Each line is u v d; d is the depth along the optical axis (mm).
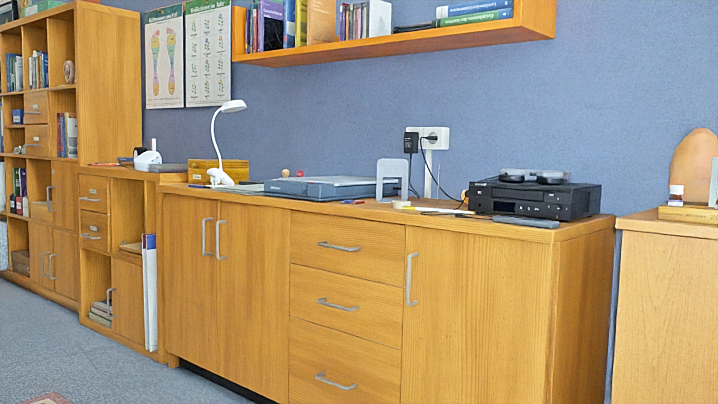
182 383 2225
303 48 1987
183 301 2232
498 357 1355
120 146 3032
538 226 1268
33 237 3364
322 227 1710
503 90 1747
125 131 3046
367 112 2101
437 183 1822
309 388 1791
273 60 2190
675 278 1100
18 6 4956
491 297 1358
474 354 1397
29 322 2916
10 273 3641
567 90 1620
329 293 1708
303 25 2054
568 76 1616
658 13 1458
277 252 1851
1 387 2155
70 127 3041
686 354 1096
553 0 1605
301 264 1780
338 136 2203
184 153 2897
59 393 2115
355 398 1666
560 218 1358
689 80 1422
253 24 2188
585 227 1373
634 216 1184
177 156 2940
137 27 3049
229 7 2556
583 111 1595
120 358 2464
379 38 1768
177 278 2250
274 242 1857
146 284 2458
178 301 2255
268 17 2184
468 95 1826
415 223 1463
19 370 2315
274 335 1886
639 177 1511
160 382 2230
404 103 1991
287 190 1789
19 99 3643
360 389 1651
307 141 2315
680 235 1081
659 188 1482
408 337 1526
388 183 1949
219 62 2628
